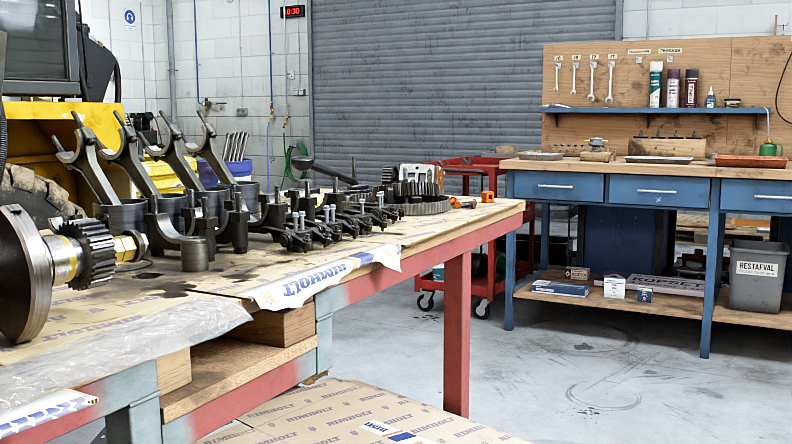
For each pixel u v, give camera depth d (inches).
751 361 124.08
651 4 258.21
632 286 143.12
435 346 133.88
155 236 46.06
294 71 336.43
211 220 44.26
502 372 120.30
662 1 256.27
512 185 138.35
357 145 322.86
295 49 334.83
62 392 23.80
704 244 229.97
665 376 117.65
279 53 339.48
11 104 93.25
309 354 42.39
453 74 296.43
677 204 123.60
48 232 56.11
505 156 173.64
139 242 34.57
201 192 53.14
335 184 57.47
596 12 265.91
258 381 38.20
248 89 351.32
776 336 137.69
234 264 43.93
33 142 111.23
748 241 133.88
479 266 164.19
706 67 141.64
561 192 133.14
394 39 307.37
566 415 102.96
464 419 63.43
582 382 115.51
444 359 65.84
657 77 143.15
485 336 139.66
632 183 126.76
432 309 158.92
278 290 38.00
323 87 327.74
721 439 94.56
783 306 130.61
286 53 337.56
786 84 135.25
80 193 118.85
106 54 118.95
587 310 157.30
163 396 33.35
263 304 36.48
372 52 313.36
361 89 318.18
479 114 293.16
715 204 121.36
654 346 132.80
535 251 178.35
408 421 62.39
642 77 147.76
